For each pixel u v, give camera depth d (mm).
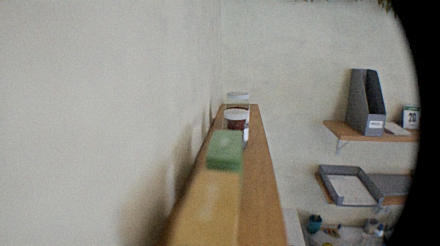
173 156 440
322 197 1343
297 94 1221
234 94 815
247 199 448
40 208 144
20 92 129
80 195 185
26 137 134
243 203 436
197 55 630
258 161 604
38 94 142
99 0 199
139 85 287
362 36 1025
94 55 198
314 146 1272
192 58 571
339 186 1131
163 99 374
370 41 1017
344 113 1165
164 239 358
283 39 1161
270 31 1170
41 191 146
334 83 1140
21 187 130
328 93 1165
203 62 725
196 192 292
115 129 236
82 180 188
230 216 243
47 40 146
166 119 392
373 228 1188
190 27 540
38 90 142
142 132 300
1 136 117
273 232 354
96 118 204
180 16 454
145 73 303
